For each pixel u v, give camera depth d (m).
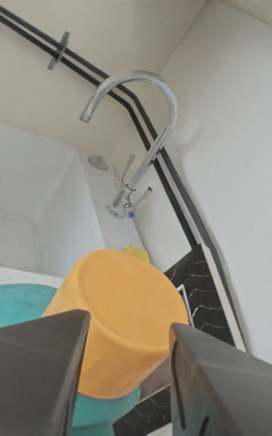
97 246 0.877
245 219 0.705
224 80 0.849
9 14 0.850
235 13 0.865
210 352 0.073
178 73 1.030
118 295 0.155
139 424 0.327
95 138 1.211
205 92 0.902
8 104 1.053
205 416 0.053
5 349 0.057
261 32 0.772
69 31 0.961
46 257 1.117
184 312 0.168
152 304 0.161
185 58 1.017
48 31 0.945
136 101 1.083
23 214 1.243
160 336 0.149
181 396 0.073
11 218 1.231
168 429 0.313
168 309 0.164
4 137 1.056
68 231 1.035
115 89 1.115
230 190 0.757
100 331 0.136
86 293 0.146
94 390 0.153
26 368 0.051
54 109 1.105
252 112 0.749
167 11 0.990
